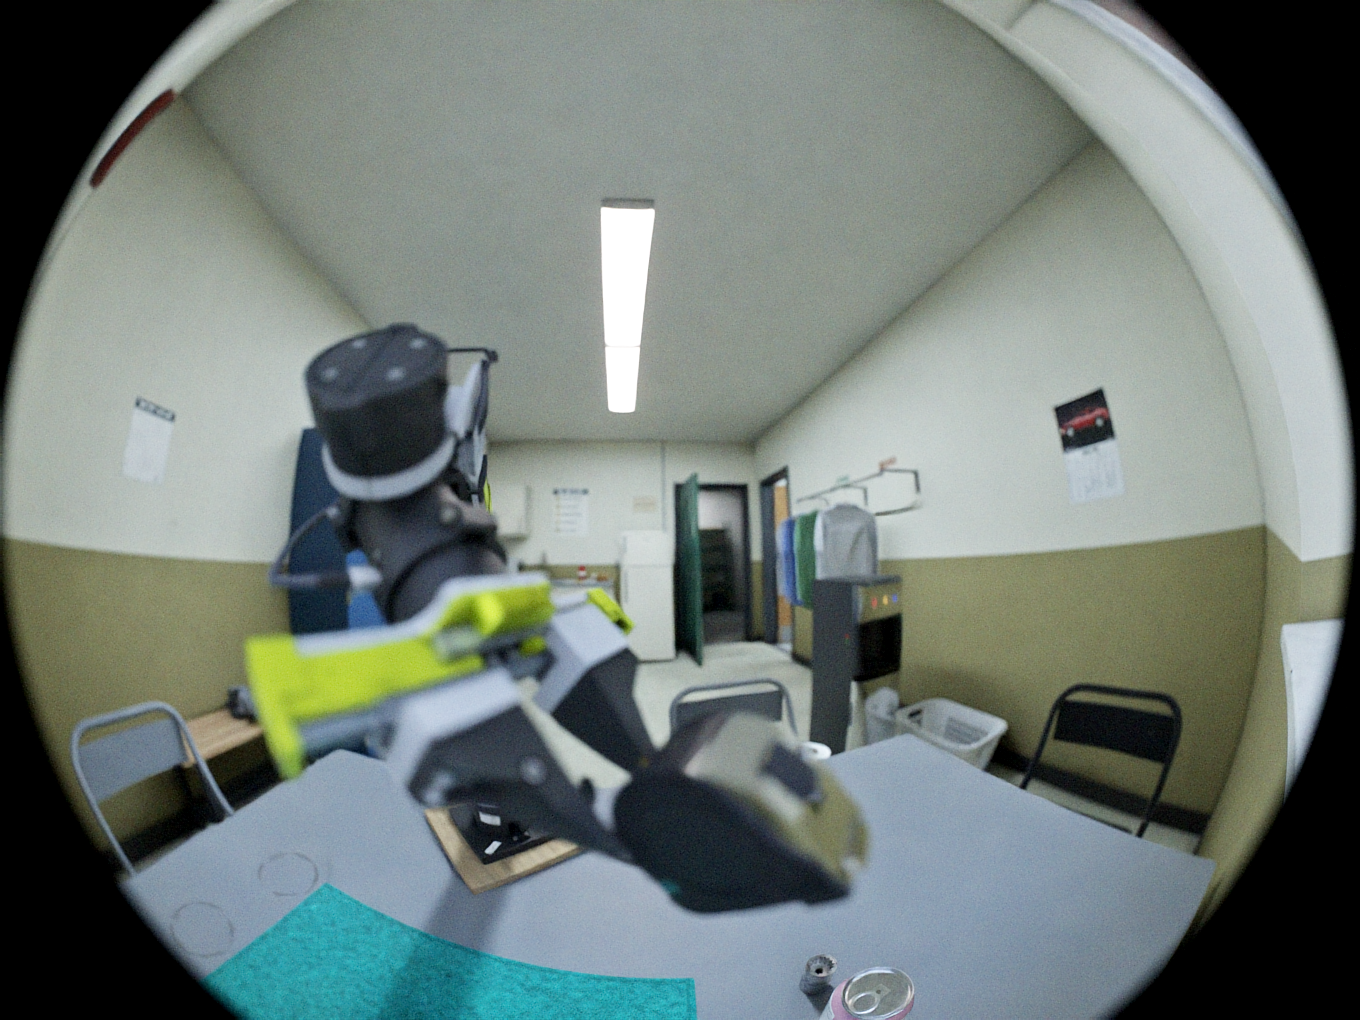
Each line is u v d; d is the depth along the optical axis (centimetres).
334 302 146.6
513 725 9.4
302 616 125.7
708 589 806.3
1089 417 89.9
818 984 13.2
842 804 8.6
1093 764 63.8
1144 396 62.3
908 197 115.3
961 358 161.6
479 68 58.0
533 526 459.0
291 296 110.2
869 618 150.4
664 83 76.7
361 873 21.6
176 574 55.9
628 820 8.8
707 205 137.5
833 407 306.5
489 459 463.0
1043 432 115.3
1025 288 109.6
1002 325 129.3
